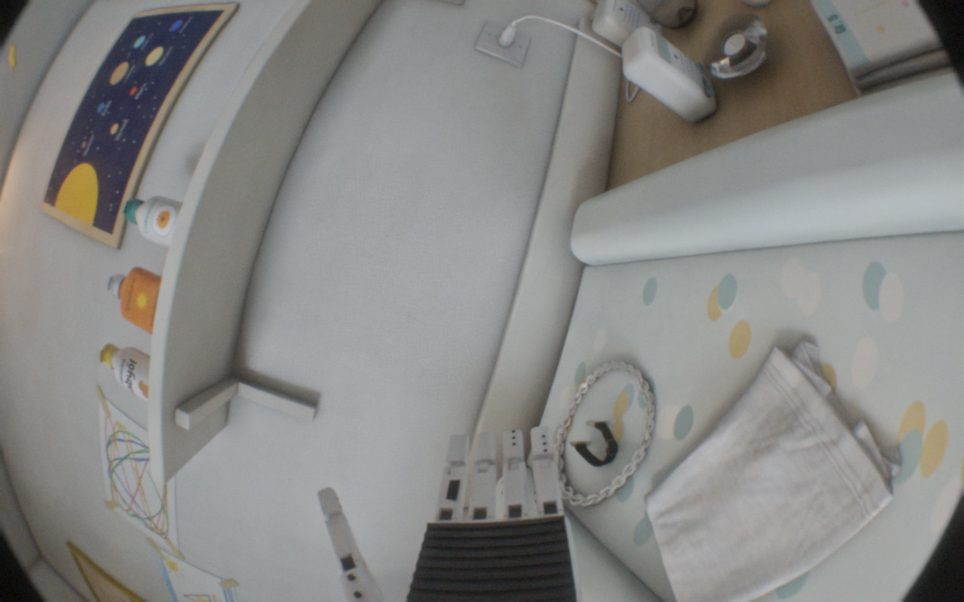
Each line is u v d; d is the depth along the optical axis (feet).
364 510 1.492
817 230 0.462
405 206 1.560
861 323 0.346
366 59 1.498
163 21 1.052
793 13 0.508
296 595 1.347
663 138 1.329
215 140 0.766
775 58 0.662
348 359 1.494
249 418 1.361
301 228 1.441
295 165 1.427
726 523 0.472
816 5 0.318
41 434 0.765
